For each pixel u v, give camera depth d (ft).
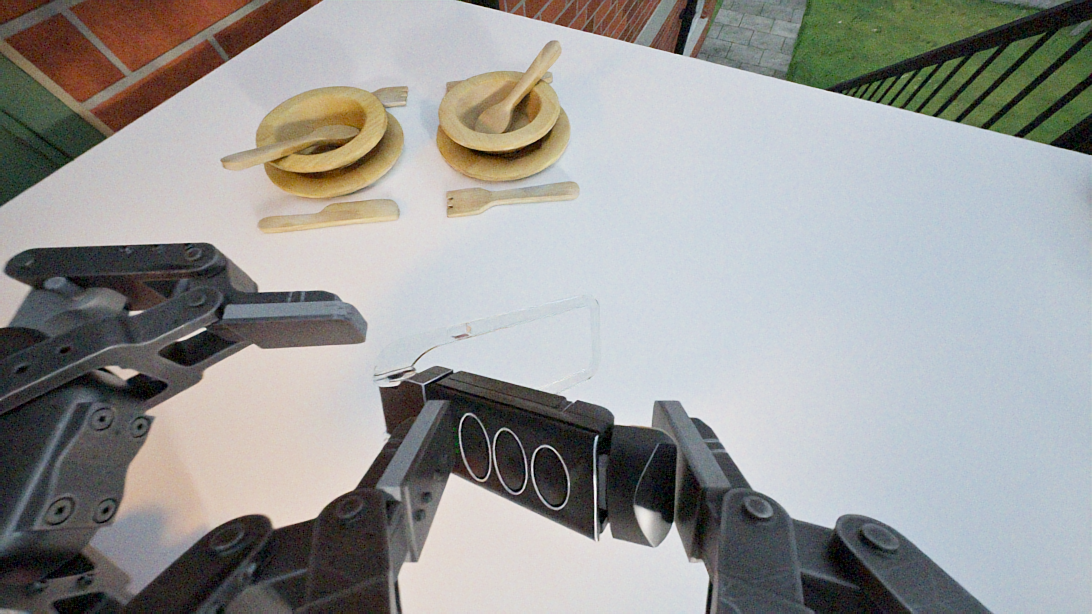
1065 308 0.907
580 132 1.234
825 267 0.971
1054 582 0.654
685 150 1.187
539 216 1.064
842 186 1.106
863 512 0.708
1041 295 0.925
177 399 0.826
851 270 0.966
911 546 0.208
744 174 1.134
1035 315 0.899
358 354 0.871
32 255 0.382
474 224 1.053
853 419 0.789
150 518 0.717
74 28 1.304
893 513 0.707
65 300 0.393
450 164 1.129
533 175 1.142
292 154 1.033
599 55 1.447
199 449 0.775
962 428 0.778
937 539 0.686
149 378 0.415
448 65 1.426
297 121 1.143
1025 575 0.659
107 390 0.351
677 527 0.302
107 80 1.417
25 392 0.316
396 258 1.000
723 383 0.829
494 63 1.429
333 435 0.786
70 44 1.308
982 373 0.833
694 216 1.058
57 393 0.331
